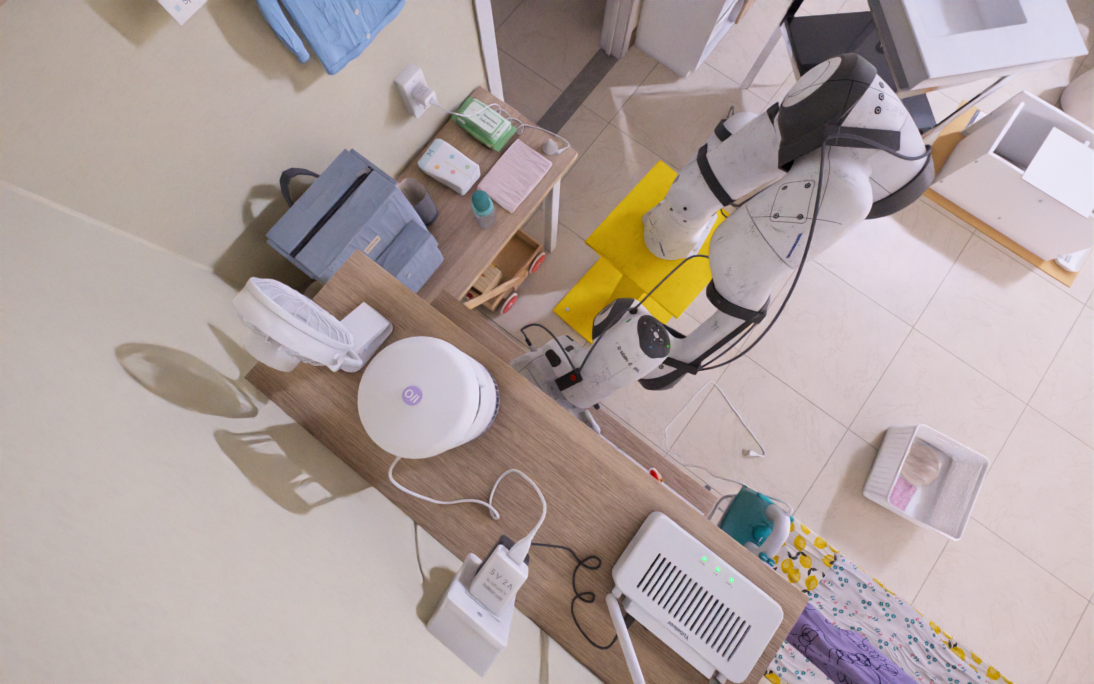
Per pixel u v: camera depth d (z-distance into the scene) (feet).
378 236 3.239
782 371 6.320
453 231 4.107
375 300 1.933
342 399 1.861
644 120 7.012
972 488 5.605
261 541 1.083
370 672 0.957
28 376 1.036
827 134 1.515
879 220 6.699
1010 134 6.507
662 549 1.660
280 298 1.538
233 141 2.668
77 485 0.870
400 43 3.257
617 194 6.801
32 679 0.572
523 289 6.553
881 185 1.658
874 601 3.080
